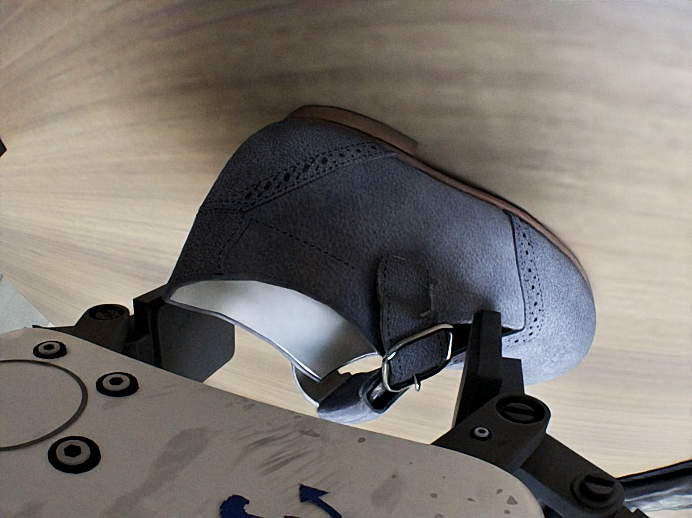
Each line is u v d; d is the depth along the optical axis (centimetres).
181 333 11.3
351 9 10.1
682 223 10.4
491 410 7.2
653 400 17.9
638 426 20.5
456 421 8.5
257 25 11.4
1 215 36.8
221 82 13.6
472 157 12.3
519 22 8.7
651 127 8.9
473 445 6.3
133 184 20.7
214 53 12.7
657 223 10.9
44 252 38.2
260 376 36.6
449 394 25.3
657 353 15.2
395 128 12.6
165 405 5.4
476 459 5.0
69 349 6.5
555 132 10.5
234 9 11.2
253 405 5.9
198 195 19.1
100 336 8.7
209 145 16.3
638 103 8.7
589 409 20.9
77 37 13.9
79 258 33.8
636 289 13.2
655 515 36.1
